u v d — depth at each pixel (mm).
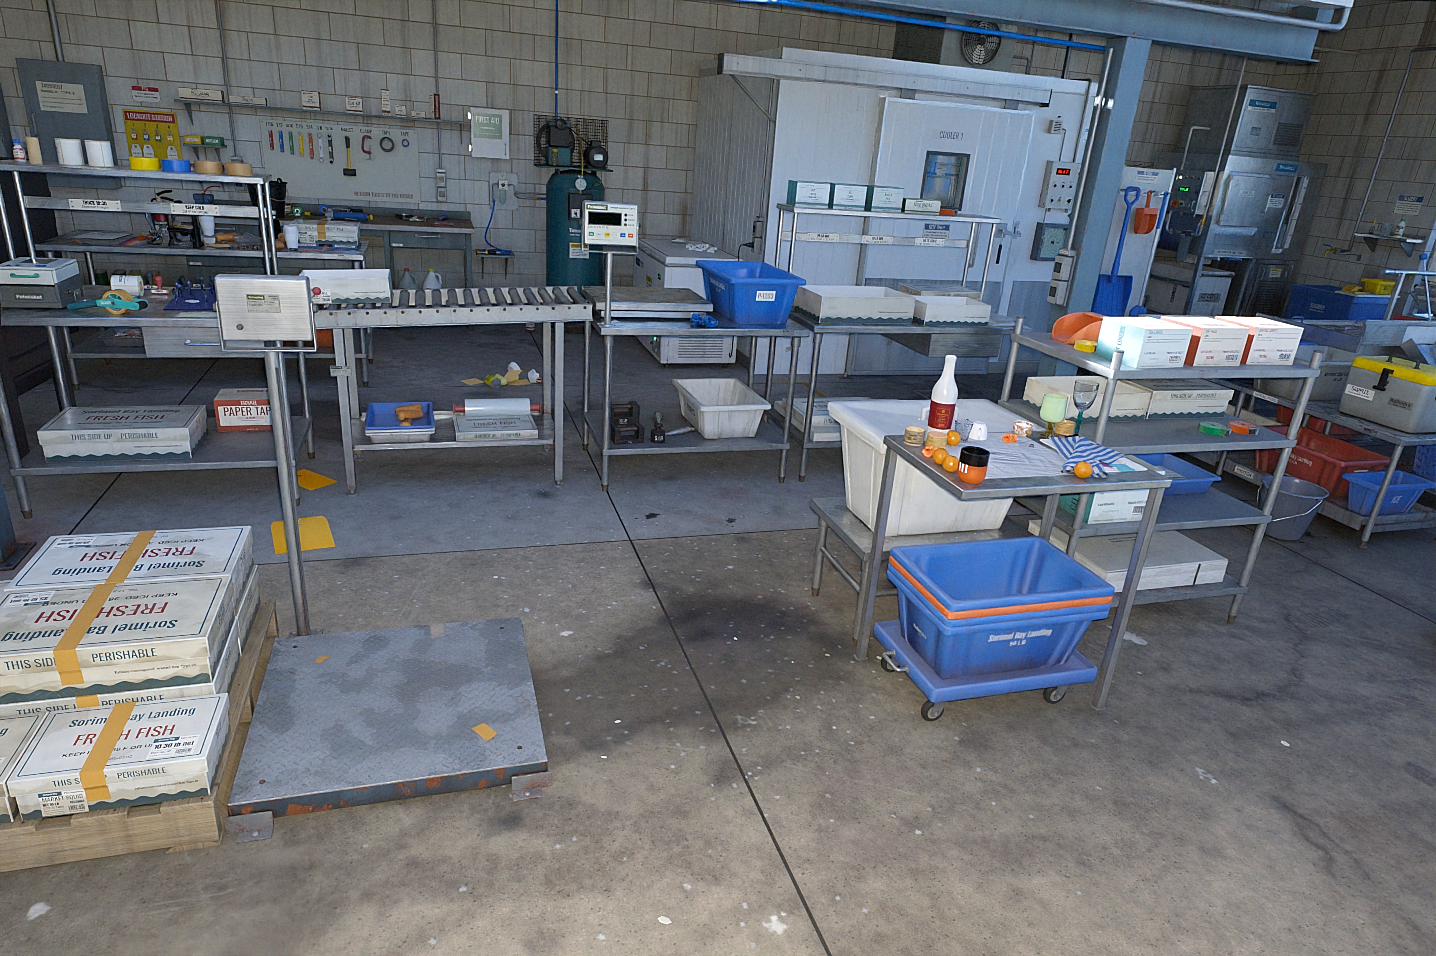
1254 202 9124
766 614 3479
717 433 4714
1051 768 2725
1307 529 4574
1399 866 2441
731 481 4797
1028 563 3198
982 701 3033
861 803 2516
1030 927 2153
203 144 7010
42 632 2262
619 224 4049
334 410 5418
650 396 6218
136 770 2080
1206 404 3569
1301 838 2516
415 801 2394
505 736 2543
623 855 2270
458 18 7345
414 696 2686
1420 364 4596
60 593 2440
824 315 4567
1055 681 2920
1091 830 2483
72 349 5339
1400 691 3295
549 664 3047
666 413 5088
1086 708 3040
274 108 6992
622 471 4816
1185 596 3533
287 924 2006
